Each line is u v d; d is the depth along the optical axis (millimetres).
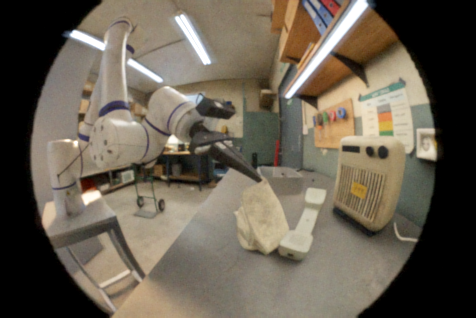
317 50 322
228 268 161
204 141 244
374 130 304
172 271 137
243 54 2042
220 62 2345
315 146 896
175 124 275
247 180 718
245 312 73
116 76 181
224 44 1725
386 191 120
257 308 78
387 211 108
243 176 808
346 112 485
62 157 151
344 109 470
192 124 286
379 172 145
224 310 77
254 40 1587
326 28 202
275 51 1834
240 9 896
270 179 491
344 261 115
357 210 196
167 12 757
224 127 2986
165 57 1867
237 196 493
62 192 134
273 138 2284
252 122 2301
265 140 2304
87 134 285
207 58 2097
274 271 147
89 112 278
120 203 1698
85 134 277
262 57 2098
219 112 268
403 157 96
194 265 161
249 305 85
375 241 110
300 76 558
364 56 207
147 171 3418
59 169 133
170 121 280
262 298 96
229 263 173
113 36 143
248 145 2345
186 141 324
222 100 3027
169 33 1219
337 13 101
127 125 202
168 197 2356
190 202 2239
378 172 148
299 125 1342
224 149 270
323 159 789
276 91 2257
